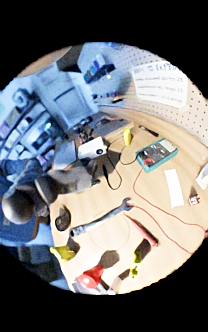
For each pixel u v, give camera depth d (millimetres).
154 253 106
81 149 399
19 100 601
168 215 151
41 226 1261
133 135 384
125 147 358
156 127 308
